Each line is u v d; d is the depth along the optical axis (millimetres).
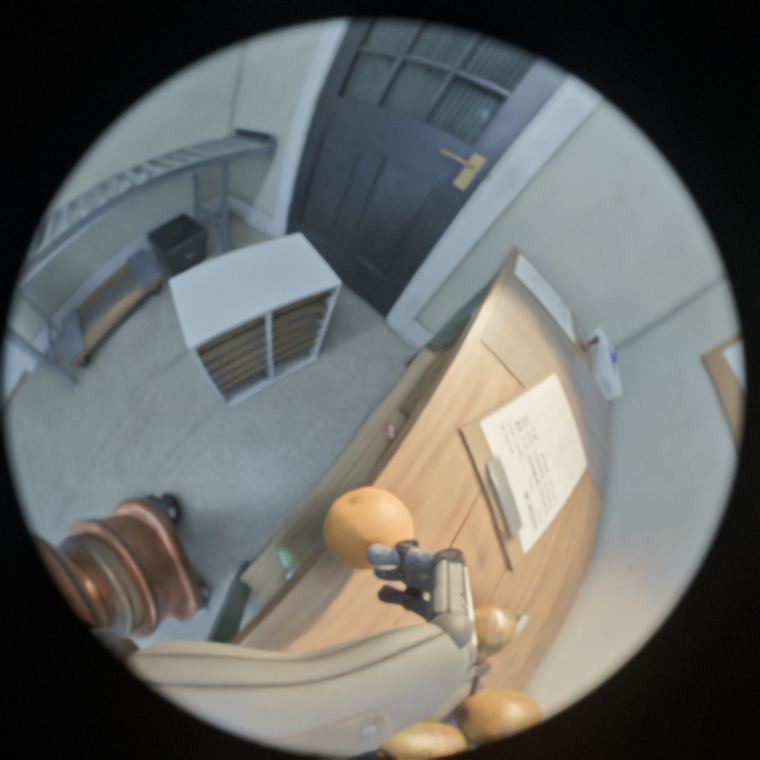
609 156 204
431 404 281
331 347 1249
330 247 1244
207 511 772
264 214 1255
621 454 425
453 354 350
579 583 267
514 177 495
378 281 1253
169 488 733
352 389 1207
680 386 276
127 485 633
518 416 322
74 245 386
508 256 586
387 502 166
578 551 293
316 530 729
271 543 658
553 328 504
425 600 83
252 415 996
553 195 465
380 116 521
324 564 182
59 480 386
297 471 982
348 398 1183
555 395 384
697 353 220
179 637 408
